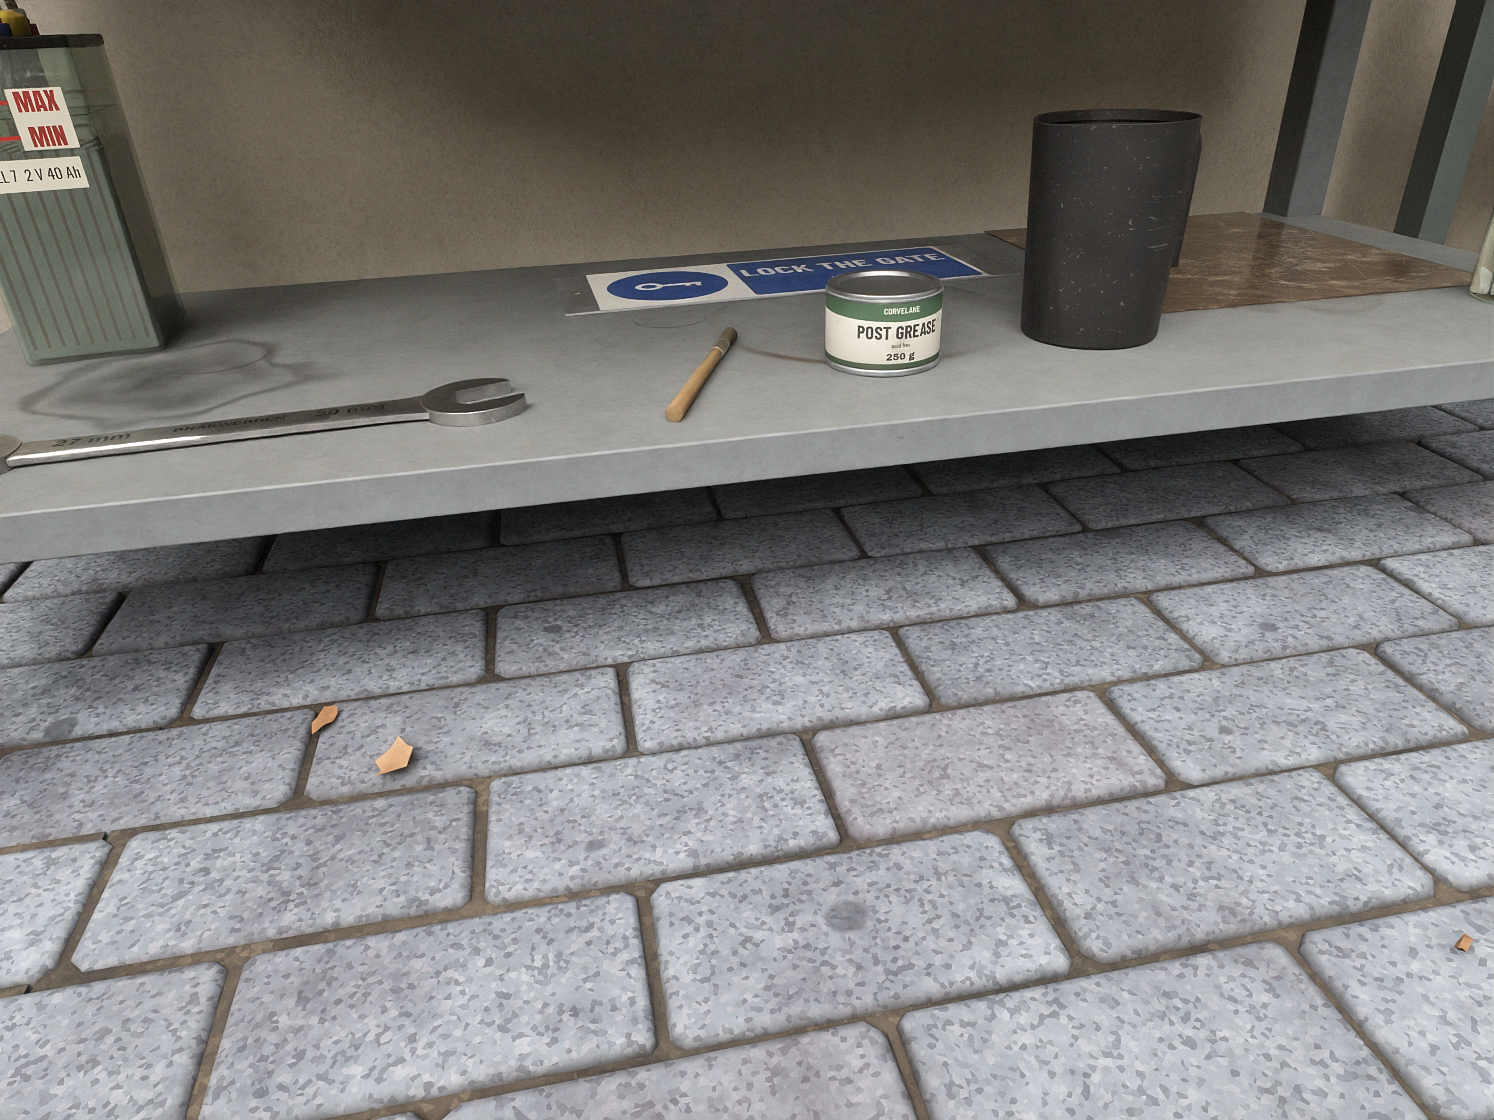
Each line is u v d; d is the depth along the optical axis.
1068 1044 0.440
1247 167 1.270
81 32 0.972
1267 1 1.178
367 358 0.760
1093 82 1.183
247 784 0.611
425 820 0.578
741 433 0.599
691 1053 0.448
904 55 1.128
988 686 0.674
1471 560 0.798
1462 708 0.636
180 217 1.063
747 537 0.876
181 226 1.067
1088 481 0.954
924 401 0.638
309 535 0.910
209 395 0.694
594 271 0.996
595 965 0.486
